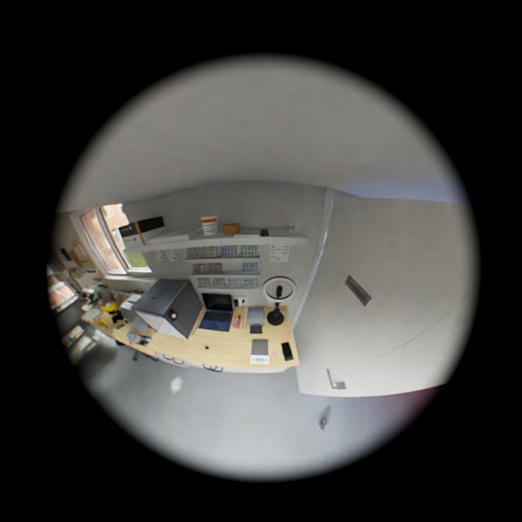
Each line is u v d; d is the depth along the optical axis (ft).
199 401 2.339
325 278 2.391
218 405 2.350
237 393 2.832
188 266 2.700
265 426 1.848
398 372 0.492
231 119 0.322
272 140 0.539
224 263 2.644
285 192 1.846
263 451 1.155
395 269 0.782
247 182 1.726
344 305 1.647
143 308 1.692
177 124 0.265
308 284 3.122
